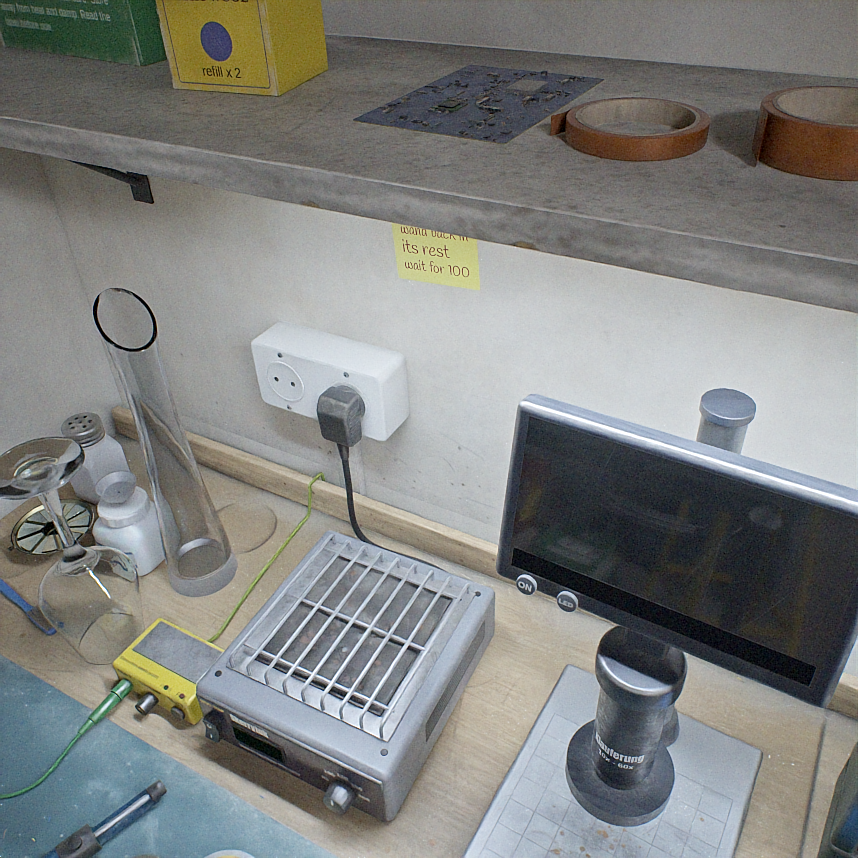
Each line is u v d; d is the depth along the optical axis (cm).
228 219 71.0
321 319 72.1
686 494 36.5
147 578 77.1
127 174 72.3
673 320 54.8
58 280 85.3
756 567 36.0
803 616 35.6
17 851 56.5
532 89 41.5
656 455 36.6
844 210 28.3
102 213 79.4
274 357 71.8
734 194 29.8
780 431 55.4
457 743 62.0
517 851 54.1
